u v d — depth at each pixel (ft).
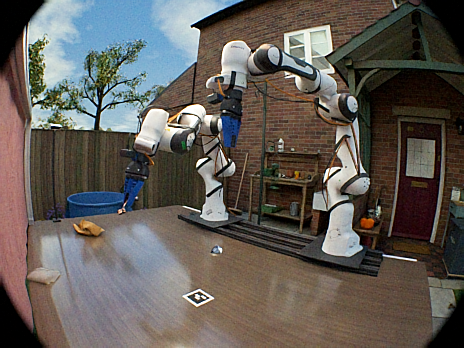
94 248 2.935
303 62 2.315
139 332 1.463
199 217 4.921
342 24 10.834
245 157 16.289
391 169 9.977
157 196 12.859
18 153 2.313
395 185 9.842
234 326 1.716
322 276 2.633
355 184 2.767
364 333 1.428
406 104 9.105
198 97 19.430
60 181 8.406
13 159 1.810
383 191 10.304
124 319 1.585
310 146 13.093
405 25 5.634
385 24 5.332
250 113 15.858
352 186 2.815
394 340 1.209
